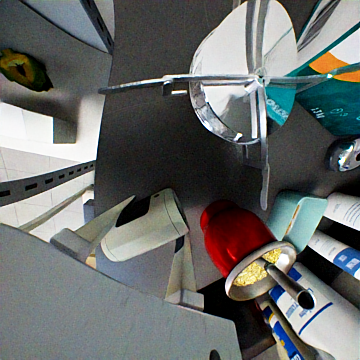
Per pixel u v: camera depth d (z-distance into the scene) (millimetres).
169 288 95
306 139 198
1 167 815
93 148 453
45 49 338
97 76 378
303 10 138
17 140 390
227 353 53
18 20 323
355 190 280
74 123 396
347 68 85
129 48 118
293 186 225
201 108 98
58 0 279
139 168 164
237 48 74
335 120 172
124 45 116
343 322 221
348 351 216
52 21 331
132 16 111
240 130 94
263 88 79
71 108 393
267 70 75
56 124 319
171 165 170
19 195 170
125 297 50
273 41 77
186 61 132
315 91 141
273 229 214
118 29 111
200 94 91
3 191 153
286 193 203
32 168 851
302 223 235
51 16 320
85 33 322
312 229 214
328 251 254
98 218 91
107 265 203
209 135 167
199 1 116
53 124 309
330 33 111
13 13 320
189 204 193
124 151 154
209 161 178
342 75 119
